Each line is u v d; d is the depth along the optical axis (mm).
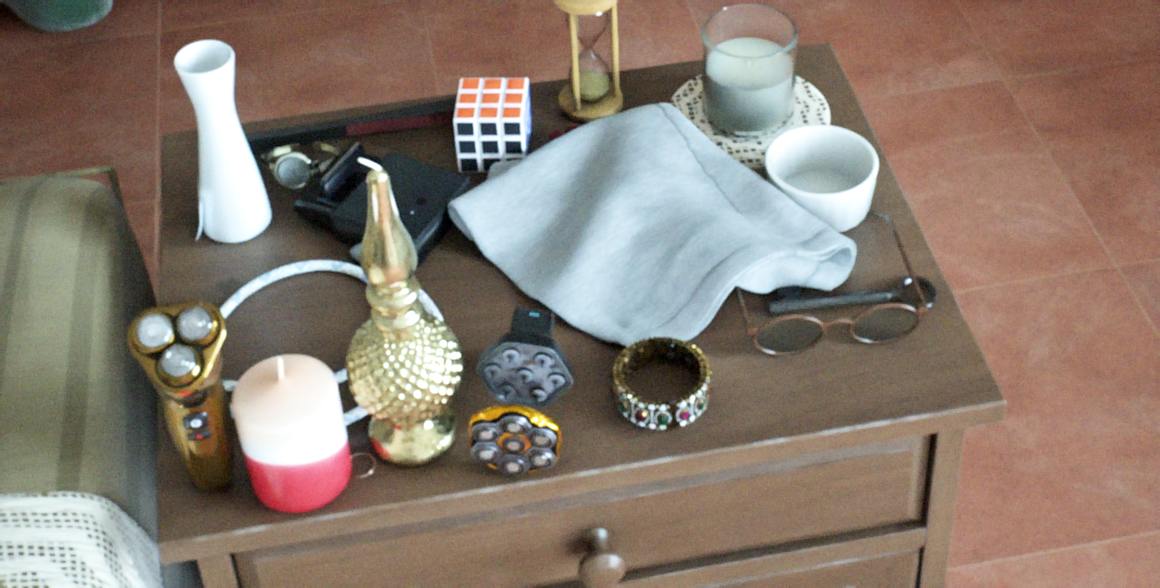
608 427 1284
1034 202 2391
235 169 1418
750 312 1372
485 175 1508
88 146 2537
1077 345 2183
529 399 1276
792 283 1376
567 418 1292
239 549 1229
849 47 2677
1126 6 2741
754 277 1359
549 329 1259
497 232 1430
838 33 2705
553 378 1255
